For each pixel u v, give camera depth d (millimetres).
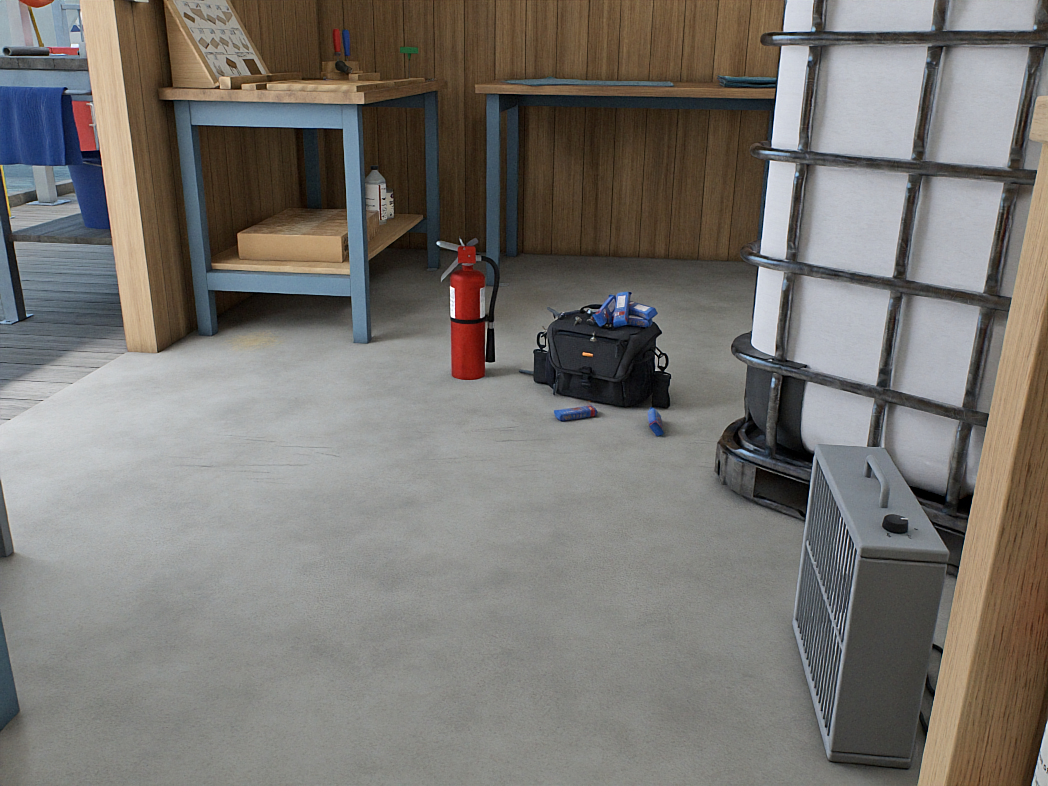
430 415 2549
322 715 1399
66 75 3030
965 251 1661
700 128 4313
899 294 1745
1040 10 1479
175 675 1484
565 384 2677
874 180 1743
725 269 4319
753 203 4396
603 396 2630
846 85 1737
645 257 4541
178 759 1310
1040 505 701
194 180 3041
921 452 1805
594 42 4244
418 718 1396
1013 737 769
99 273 4073
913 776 1299
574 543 1897
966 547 773
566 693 1454
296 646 1559
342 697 1439
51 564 1796
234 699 1431
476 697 1442
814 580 1485
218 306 3462
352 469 2216
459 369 2822
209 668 1502
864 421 1869
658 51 4225
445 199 4564
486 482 2159
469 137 4451
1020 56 1532
